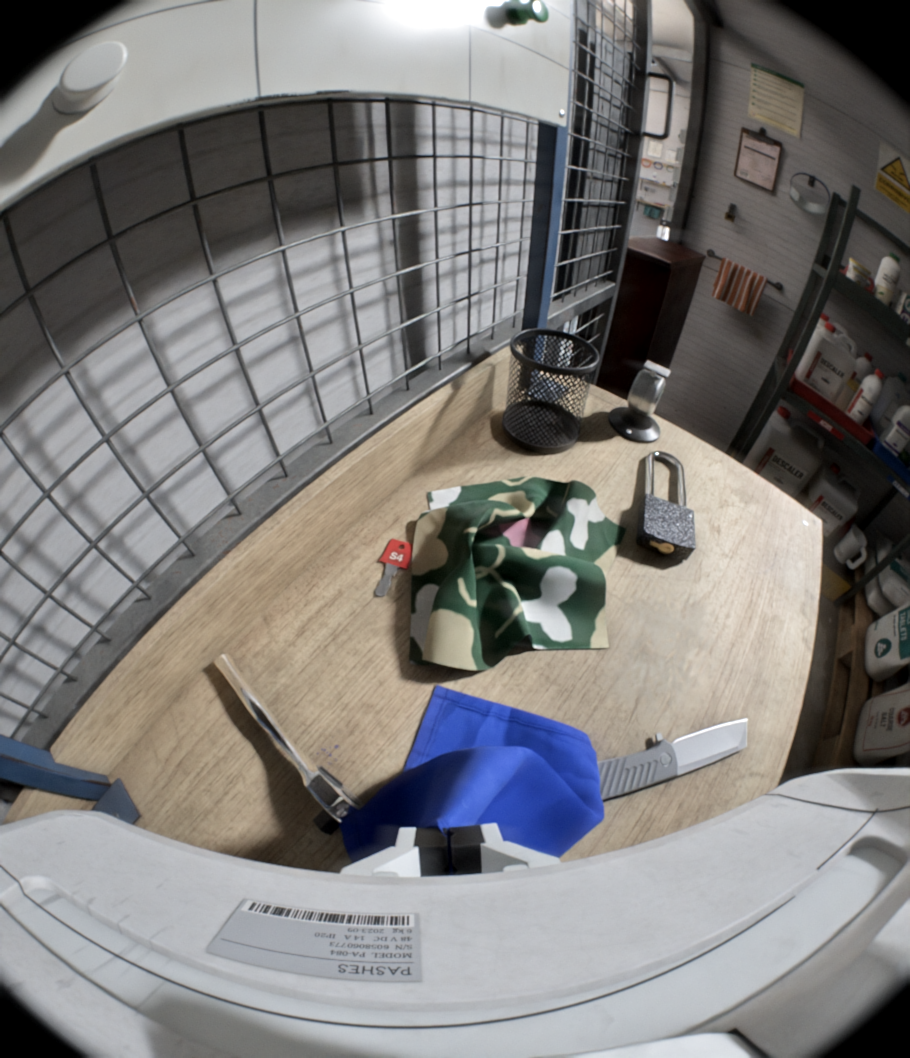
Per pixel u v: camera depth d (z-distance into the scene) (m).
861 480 1.111
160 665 0.207
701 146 0.709
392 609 0.280
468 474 0.356
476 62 0.100
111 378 0.165
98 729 0.171
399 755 0.221
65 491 0.168
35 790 0.119
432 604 0.281
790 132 0.401
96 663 0.202
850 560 1.175
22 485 0.136
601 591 0.268
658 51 1.076
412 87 0.098
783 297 0.951
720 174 0.758
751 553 0.304
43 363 0.118
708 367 1.411
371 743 0.225
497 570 0.282
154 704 0.213
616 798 0.199
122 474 0.204
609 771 0.203
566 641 0.263
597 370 0.808
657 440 0.391
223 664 0.237
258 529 0.247
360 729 0.230
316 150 0.168
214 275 0.158
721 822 0.056
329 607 0.280
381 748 0.223
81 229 0.091
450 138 0.232
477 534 0.311
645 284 0.819
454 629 0.245
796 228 0.707
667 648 0.257
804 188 0.555
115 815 0.165
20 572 0.132
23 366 0.107
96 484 0.188
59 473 0.159
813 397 0.881
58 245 0.085
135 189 0.101
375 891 0.051
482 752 0.168
